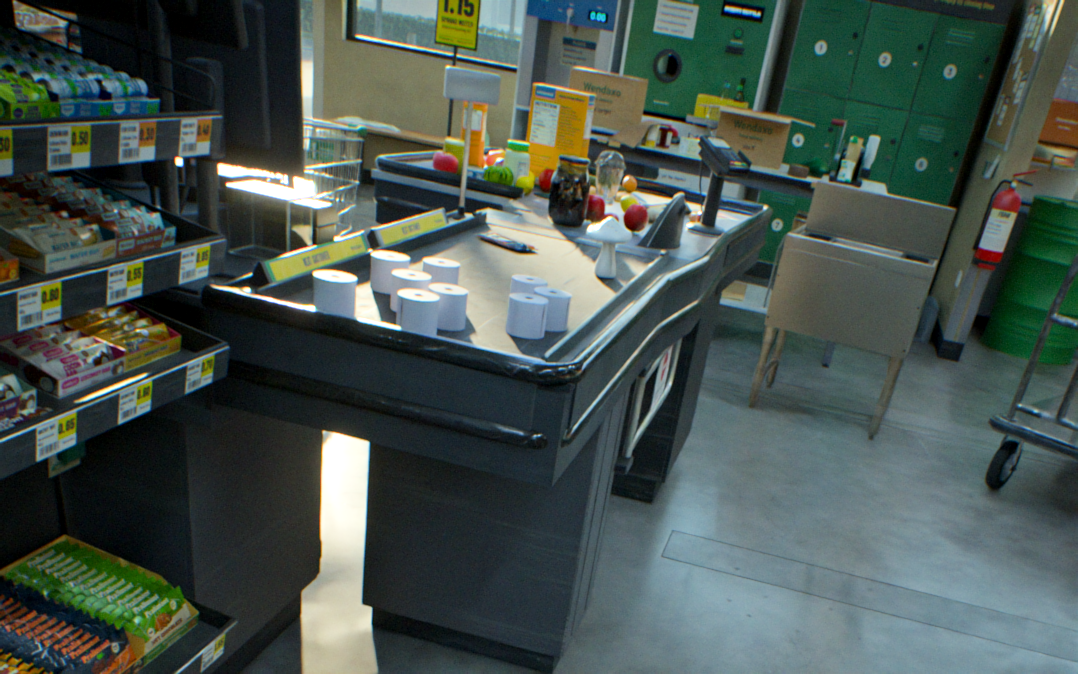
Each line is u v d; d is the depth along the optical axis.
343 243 1.850
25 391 1.217
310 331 1.517
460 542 2.256
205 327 1.580
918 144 6.623
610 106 5.157
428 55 7.553
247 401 1.609
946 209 4.254
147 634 1.621
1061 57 5.141
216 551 1.927
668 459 3.274
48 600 1.579
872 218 4.371
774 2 6.161
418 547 2.290
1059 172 6.626
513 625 2.332
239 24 1.365
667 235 2.580
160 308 1.699
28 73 1.140
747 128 5.115
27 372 1.254
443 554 2.283
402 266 1.742
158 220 1.384
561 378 1.467
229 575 2.002
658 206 3.035
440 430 1.551
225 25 1.368
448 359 1.478
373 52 7.572
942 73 6.399
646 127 4.992
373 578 2.363
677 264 2.444
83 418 1.212
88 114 1.194
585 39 7.064
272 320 1.518
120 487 1.811
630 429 2.342
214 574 1.942
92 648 1.514
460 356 1.470
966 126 6.508
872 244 4.419
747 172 2.866
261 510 2.060
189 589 1.889
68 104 1.157
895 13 6.305
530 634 2.333
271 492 2.082
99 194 1.386
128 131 1.155
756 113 5.049
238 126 1.638
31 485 1.641
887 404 4.672
